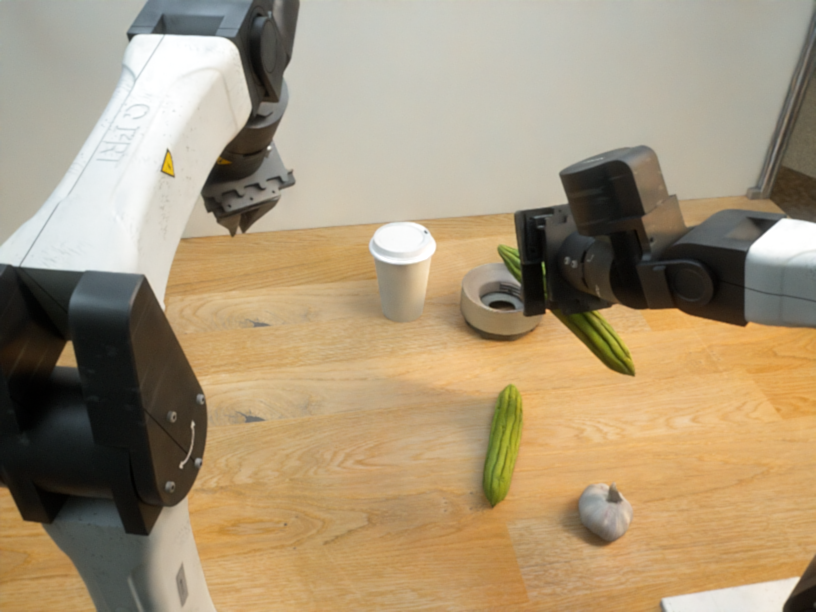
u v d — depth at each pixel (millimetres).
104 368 293
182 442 345
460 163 1206
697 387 928
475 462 830
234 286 1105
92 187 330
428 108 1137
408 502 786
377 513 774
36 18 971
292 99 1095
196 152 386
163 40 404
